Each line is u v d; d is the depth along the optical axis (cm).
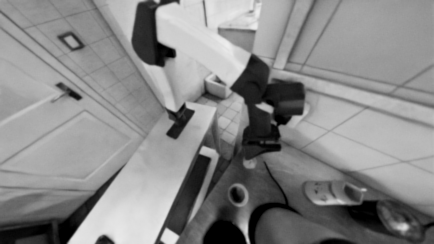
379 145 22.5
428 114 14.6
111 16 61.2
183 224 79.8
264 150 29.2
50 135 76.5
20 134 64.8
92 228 34.8
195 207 93.4
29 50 54.8
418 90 14.7
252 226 28.3
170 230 78.5
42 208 90.2
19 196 75.6
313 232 15.1
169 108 42.4
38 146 73.7
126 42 74.1
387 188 27.6
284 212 24.2
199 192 98.7
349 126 24.1
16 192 73.1
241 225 30.1
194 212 91.3
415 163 20.3
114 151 122.5
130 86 103.5
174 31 18.2
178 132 53.0
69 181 98.9
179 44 20.0
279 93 20.7
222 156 132.4
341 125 25.1
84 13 62.7
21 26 49.6
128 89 103.4
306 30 18.4
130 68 96.4
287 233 17.5
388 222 20.7
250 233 27.3
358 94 18.5
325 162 35.9
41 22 53.3
